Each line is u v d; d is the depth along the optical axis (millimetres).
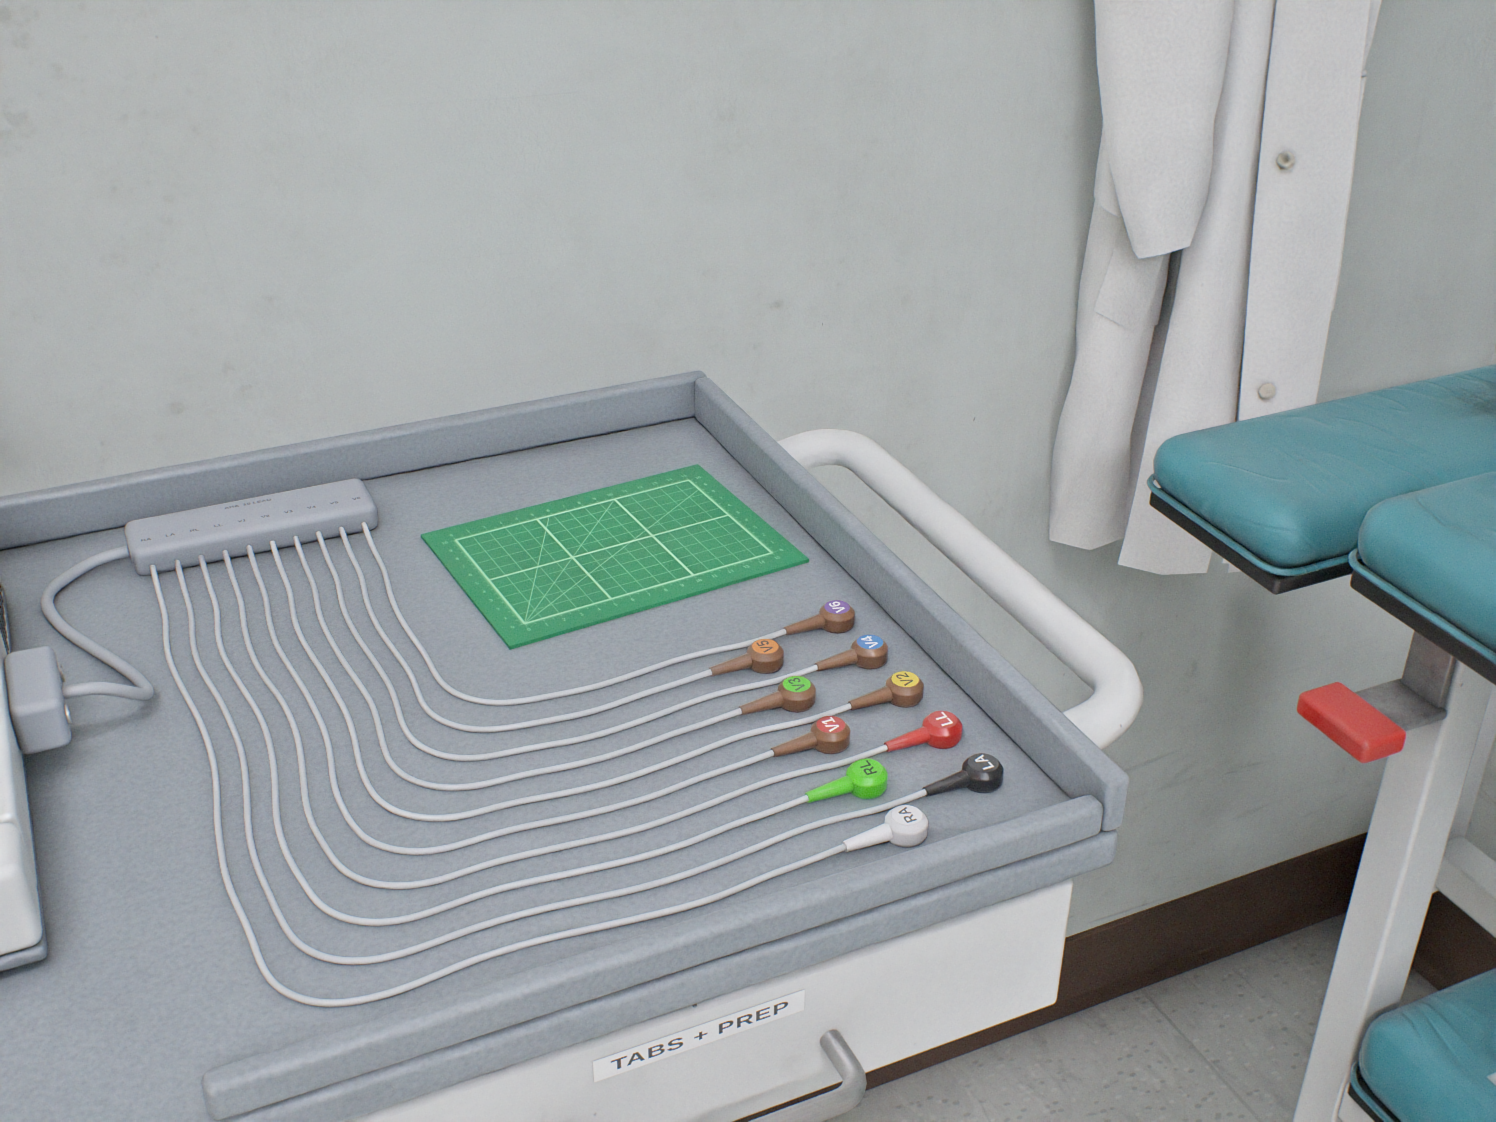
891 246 1156
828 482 1232
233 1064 570
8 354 935
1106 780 693
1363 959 984
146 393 979
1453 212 1380
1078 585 1401
